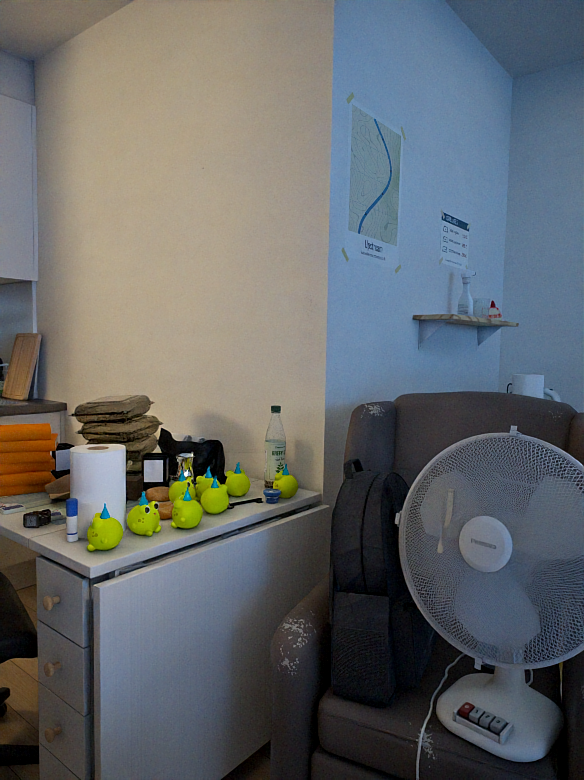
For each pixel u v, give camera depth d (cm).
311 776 125.5
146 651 123.9
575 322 277.4
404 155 209.2
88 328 263.0
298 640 125.9
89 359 263.7
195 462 180.8
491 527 106.4
